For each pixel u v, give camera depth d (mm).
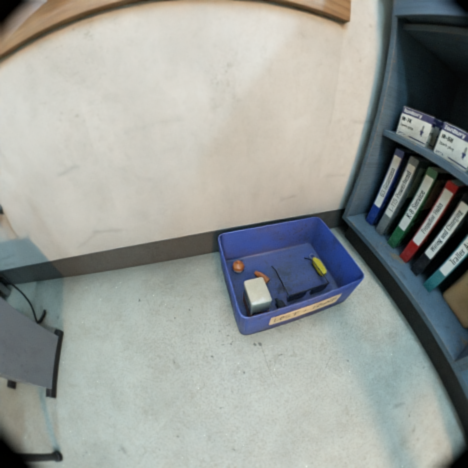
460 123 380
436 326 306
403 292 448
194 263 623
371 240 547
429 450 132
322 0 199
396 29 214
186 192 482
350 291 449
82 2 115
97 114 290
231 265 614
